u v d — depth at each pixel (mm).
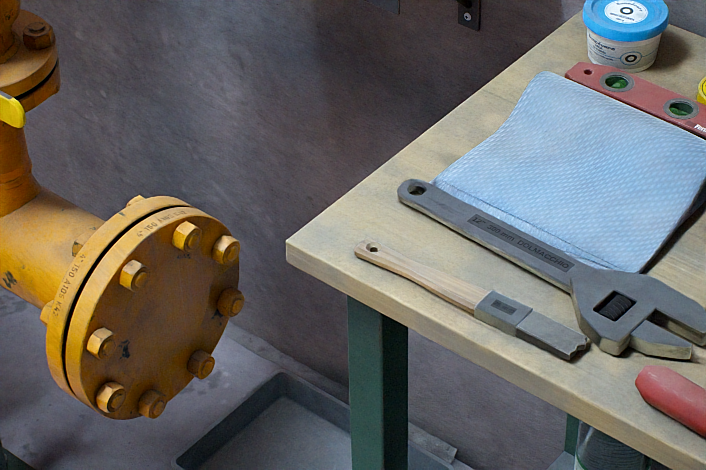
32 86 1653
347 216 1455
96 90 2412
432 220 1448
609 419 1278
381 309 1394
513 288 1381
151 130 2375
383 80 2000
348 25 1989
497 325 1341
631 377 1301
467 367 2186
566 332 1325
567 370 1308
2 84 1631
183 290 1731
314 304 2338
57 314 1649
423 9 1893
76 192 2598
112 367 1688
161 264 1682
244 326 2486
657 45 1603
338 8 1985
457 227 1425
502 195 1459
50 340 1662
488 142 1514
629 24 1583
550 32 1786
